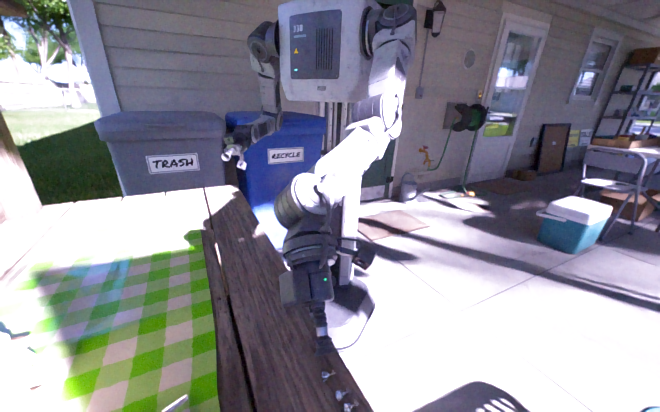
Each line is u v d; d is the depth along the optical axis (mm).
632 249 2240
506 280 1804
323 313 297
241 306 371
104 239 525
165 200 728
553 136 4414
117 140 1297
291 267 305
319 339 286
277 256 489
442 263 1973
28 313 347
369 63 789
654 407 821
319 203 325
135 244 512
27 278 412
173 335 321
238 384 270
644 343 1353
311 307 302
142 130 1320
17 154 601
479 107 3097
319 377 280
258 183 1743
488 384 1135
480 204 3133
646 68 4380
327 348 281
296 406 253
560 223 2165
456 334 1375
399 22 649
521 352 1285
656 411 809
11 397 224
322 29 732
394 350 1277
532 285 1761
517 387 1127
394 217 2690
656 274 1914
